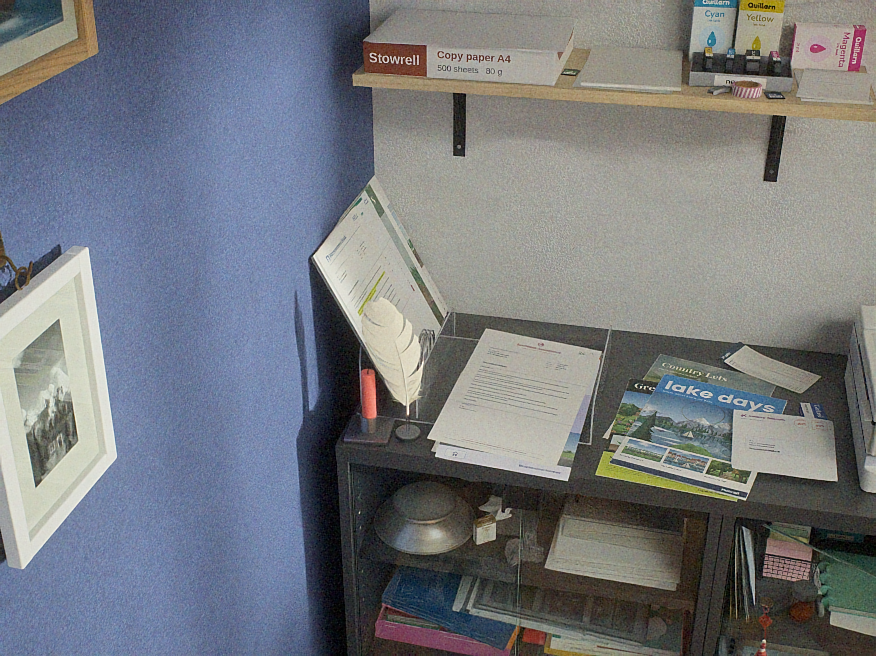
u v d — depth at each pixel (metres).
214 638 1.562
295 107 1.644
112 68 1.125
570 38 1.823
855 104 1.626
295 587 1.896
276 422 1.714
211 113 1.364
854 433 1.786
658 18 1.843
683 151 1.937
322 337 1.890
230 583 1.599
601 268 2.075
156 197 1.248
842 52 1.764
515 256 2.103
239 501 1.598
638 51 1.851
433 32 1.768
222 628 1.588
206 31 1.326
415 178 2.076
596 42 1.884
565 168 2.000
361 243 1.935
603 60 1.803
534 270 2.108
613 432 1.813
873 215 1.913
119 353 1.204
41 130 1.015
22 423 1.002
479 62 1.713
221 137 1.401
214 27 1.346
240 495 1.600
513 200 2.052
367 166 2.039
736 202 1.958
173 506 1.382
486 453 1.755
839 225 1.935
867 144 1.860
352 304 1.836
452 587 2.101
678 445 1.778
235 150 1.448
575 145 1.976
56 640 1.141
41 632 1.111
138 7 1.162
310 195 1.752
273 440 1.709
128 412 1.239
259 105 1.510
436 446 1.772
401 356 1.725
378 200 2.060
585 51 1.877
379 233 2.011
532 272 2.111
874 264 1.953
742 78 1.682
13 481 0.983
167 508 1.366
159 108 1.232
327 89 1.775
